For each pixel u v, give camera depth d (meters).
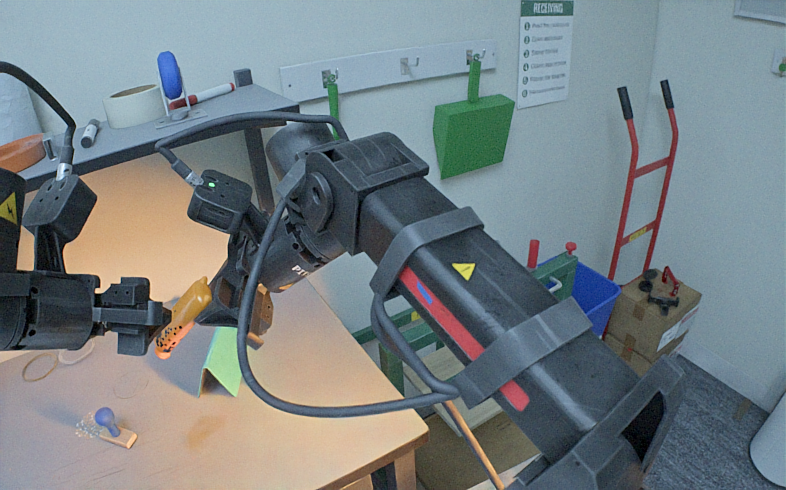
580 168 1.606
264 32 0.848
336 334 0.867
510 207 1.480
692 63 1.454
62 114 0.288
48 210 0.279
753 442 1.386
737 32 1.265
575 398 0.196
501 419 1.547
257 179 0.927
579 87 1.418
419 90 1.104
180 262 0.961
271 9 0.834
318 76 0.934
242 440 0.659
